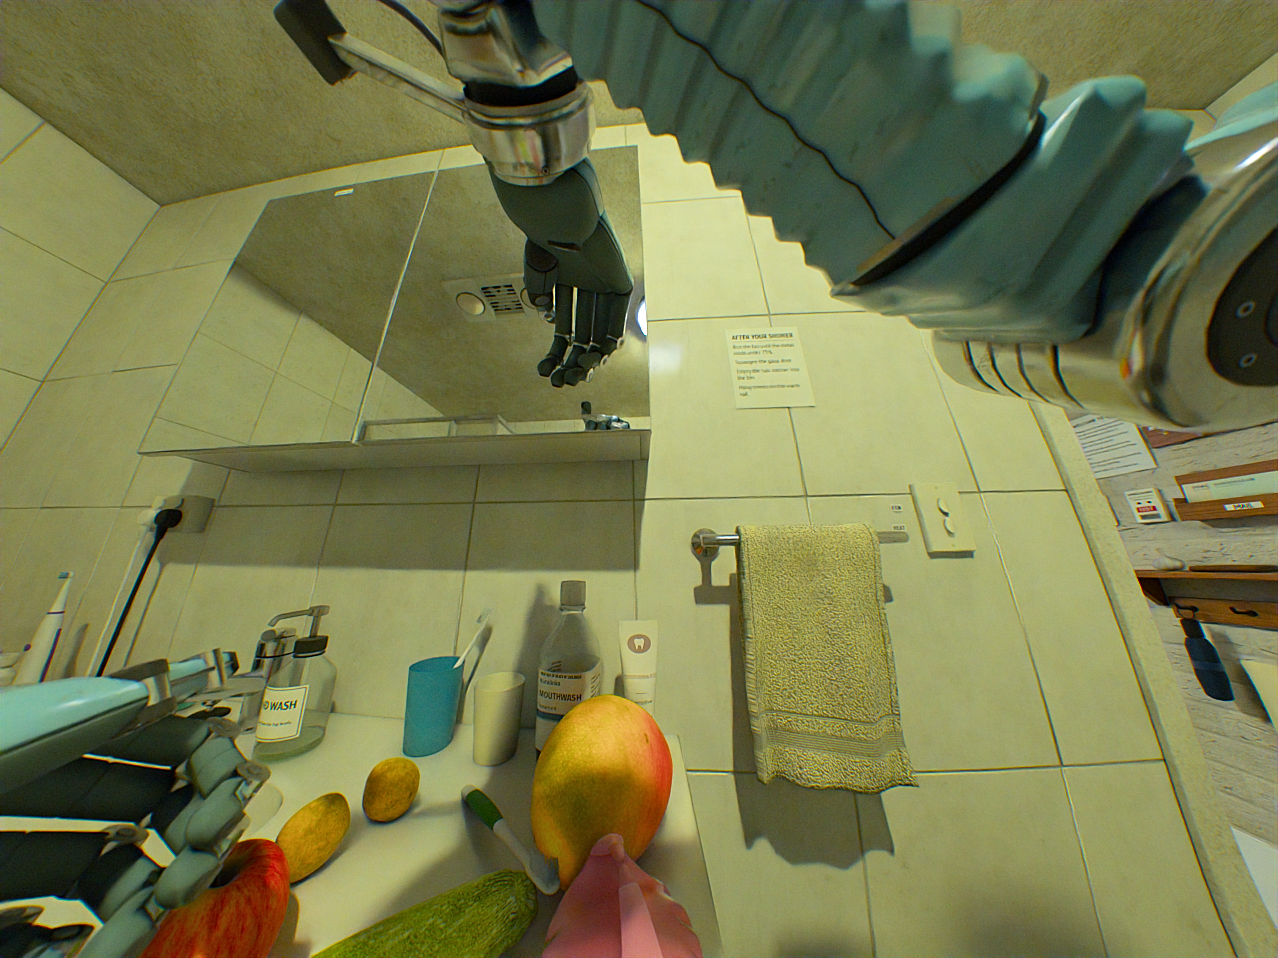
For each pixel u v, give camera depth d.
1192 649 0.770
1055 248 0.082
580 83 0.132
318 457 0.517
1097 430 1.020
